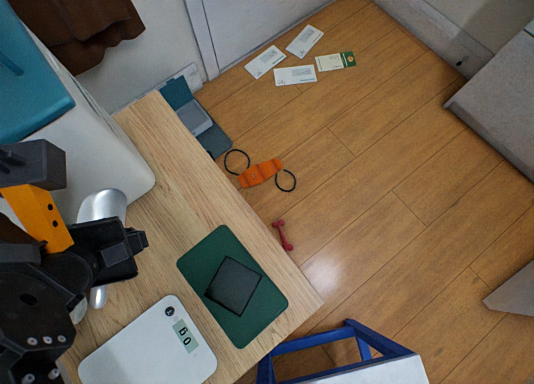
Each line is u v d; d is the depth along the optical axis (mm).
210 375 464
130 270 356
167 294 519
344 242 1115
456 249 1099
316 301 511
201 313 509
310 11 1442
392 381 550
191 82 1271
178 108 1224
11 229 247
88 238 332
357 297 1055
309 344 890
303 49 1392
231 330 498
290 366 993
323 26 1434
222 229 551
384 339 704
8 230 242
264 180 1186
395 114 1278
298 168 1211
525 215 1133
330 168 1208
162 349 476
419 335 1014
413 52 1376
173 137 613
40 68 308
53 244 282
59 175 272
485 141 1231
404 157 1216
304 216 1149
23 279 208
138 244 361
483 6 1115
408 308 1041
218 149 1240
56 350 182
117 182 478
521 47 892
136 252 364
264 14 1252
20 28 327
